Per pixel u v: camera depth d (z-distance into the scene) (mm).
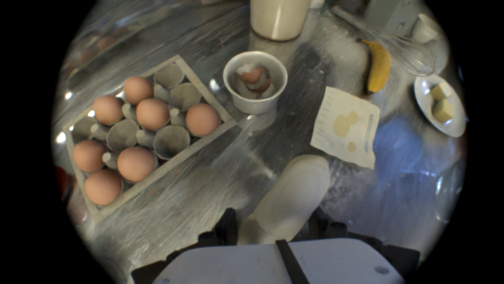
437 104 312
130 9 252
